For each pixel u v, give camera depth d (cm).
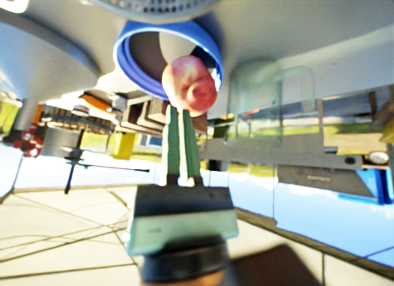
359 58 19.4
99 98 43.7
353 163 116.3
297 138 148.0
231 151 201.1
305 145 142.0
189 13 9.4
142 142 449.8
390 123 125.8
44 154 210.4
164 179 11.1
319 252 202.3
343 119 235.8
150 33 18.6
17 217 225.8
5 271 137.8
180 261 7.0
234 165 1496.4
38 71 21.3
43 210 270.6
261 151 171.5
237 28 17.0
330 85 25.8
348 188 115.1
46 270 155.6
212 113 46.4
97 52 23.6
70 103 51.3
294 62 21.3
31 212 249.4
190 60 18.8
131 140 571.1
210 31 17.8
